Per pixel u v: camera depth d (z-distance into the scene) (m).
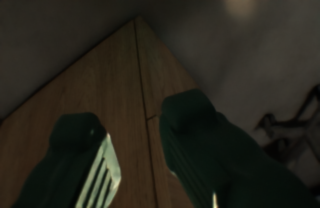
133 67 0.485
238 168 0.058
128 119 0.394
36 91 0.784
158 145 0.325
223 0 0.663
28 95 0.790
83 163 0.068
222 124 0.077
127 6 0.646
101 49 0.637
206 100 0.077
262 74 0.846
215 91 0.868
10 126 0.724
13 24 0.634
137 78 0.452
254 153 0.062
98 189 0.072
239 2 0.670
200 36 0.726
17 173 0.508
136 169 0.318
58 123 0.078
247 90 0.885
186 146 0.068
